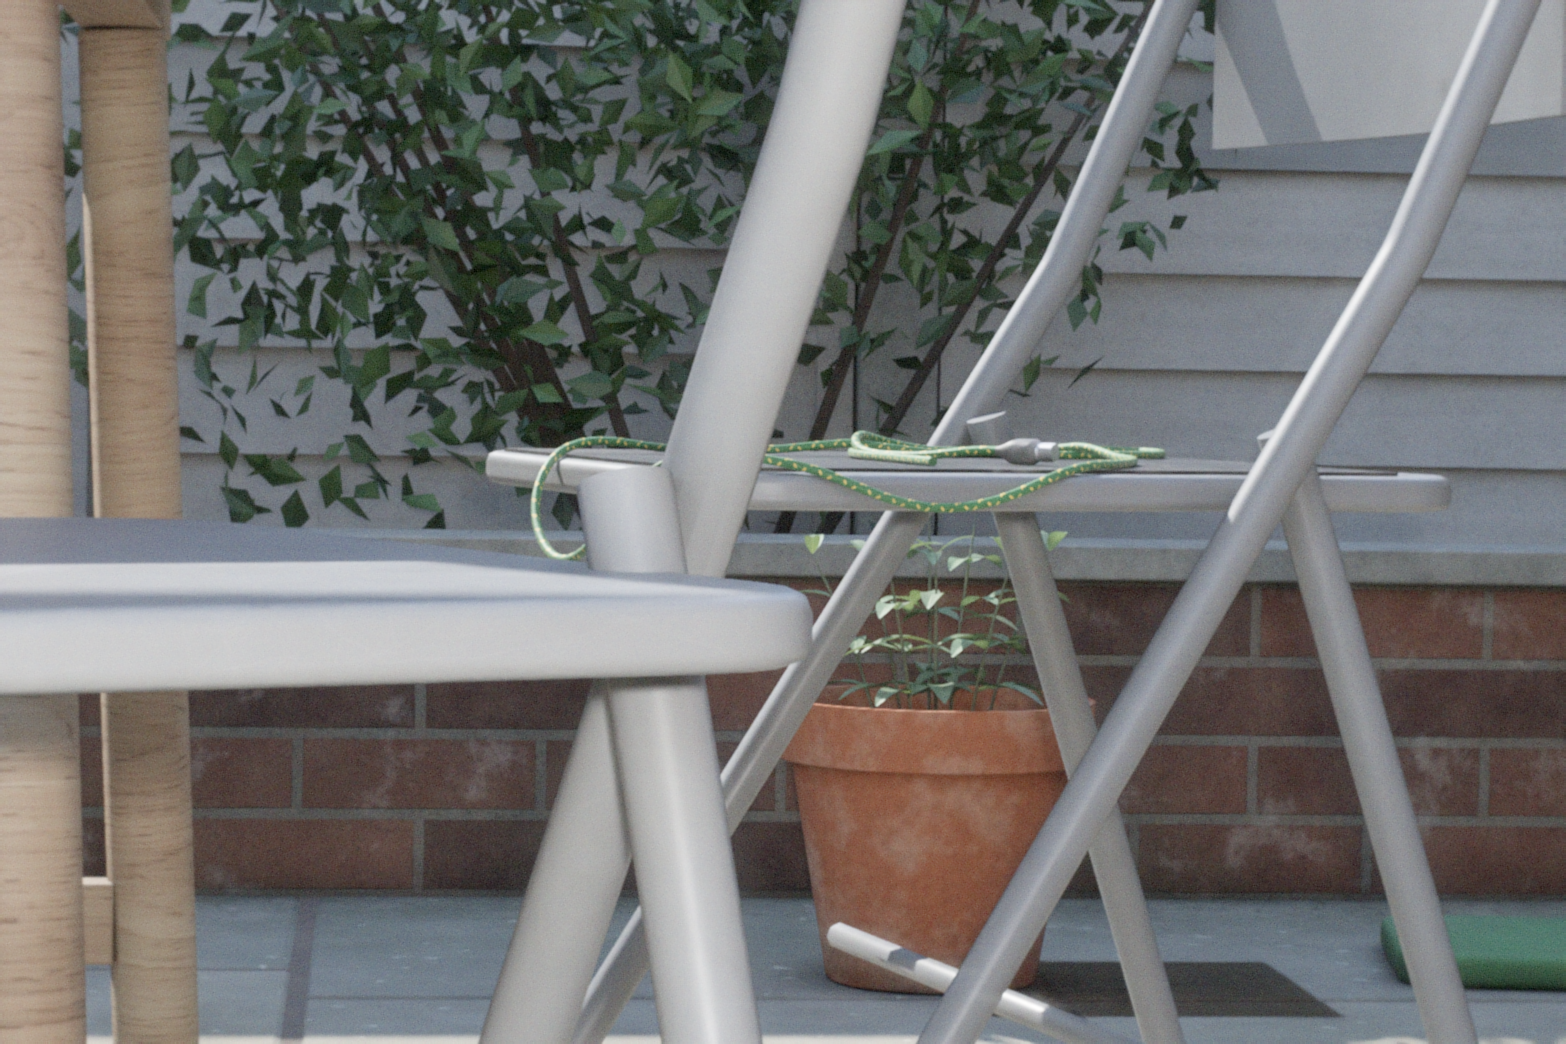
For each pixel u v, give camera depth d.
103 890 1.955
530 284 3.963
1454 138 1.775
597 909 0.970
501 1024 0.991
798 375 4.546
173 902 1.953
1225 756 3.799
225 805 3.706
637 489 0.893
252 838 3.710
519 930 0.980
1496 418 4.627
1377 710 1.795
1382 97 2.010
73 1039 1.256
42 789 1.248
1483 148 4.608
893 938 3.183
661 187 3.942
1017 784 3.168
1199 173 4.427
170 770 1.947
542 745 3.733
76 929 1.260
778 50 3.955
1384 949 3.448
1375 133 2.016
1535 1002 3.224
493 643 0.776
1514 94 1.866
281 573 0.858
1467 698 3.821
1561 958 3.267
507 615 0.778
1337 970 3.362
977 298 4.561
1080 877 3.790
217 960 3.305
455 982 3.210
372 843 3.721
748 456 0.904
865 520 4.516
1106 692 3.785
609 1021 2.071
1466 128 1.775
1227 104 2.139
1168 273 4.574
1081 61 4.471
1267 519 1.747
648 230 4.514
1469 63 1.782
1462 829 3.826
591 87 3.949
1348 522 4.613
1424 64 1.970
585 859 0.960
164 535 1.024
